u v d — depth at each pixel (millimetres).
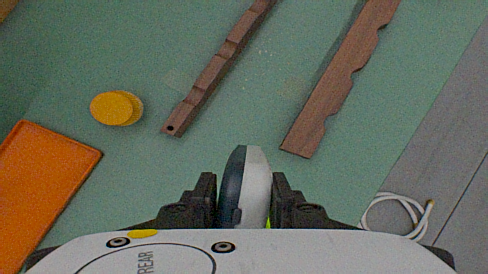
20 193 486
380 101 508
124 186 492
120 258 79
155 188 492
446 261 103
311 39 519
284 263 76
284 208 135
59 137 495
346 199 491
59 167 490
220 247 83
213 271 72
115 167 495
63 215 487
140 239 91
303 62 515
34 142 494
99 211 488
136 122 503
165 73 511
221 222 147
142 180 493
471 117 1319
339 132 503
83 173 479
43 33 518
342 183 494
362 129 503
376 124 504
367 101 508
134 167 495
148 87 509
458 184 1289
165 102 506
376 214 1275
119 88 508
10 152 492
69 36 517
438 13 525
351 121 505
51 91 507
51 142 495
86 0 524
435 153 1302
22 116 503
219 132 502
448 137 1310
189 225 113
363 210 490
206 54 515
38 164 491
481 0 528
